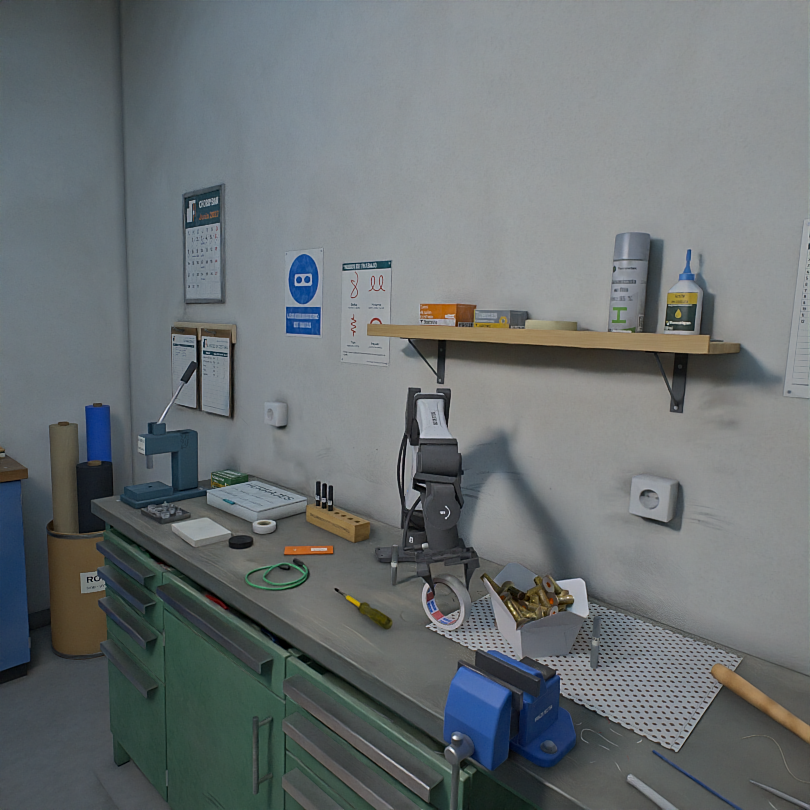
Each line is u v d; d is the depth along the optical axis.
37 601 2.817
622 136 1.206
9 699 2.304
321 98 1.834
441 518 1.001
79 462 2.878
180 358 2.538
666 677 1.007
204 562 1.424
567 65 1.276
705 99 1.096
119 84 2.811
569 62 1.273
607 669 1.025
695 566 1.169
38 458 2.749
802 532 1.041
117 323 2.929
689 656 1.075
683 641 1.127
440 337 1.345
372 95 1.683
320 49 1.821
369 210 1.725
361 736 0.995
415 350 1.641
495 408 1.471
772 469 1.065
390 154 1.652
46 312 2.704
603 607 1.254
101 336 2.883
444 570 1.422
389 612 1.207
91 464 2.560
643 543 1.238
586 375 1.298
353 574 1.383
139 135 2.722
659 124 1.155
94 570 2.552
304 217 1.935
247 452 2.281
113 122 2.811
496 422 1.472
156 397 2.800
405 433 1.334
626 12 1.183
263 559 1.453
